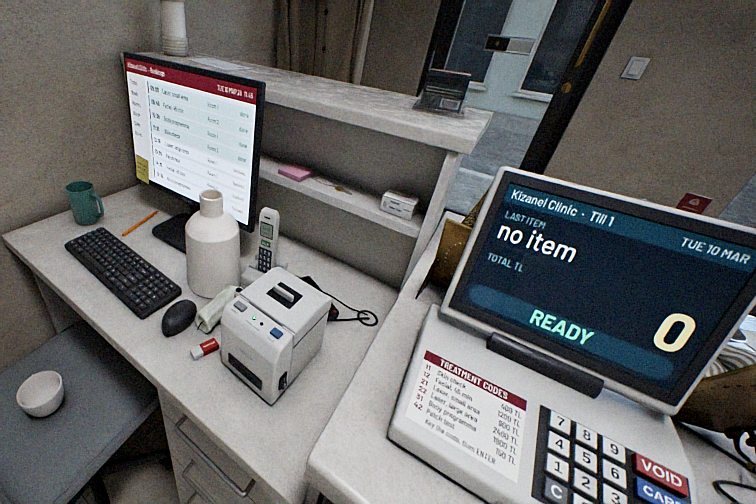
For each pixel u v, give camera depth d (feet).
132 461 3.875
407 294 1.924
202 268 2.487
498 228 1.308
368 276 3.021
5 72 2.745
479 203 2.480
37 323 3.724
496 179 1.295
